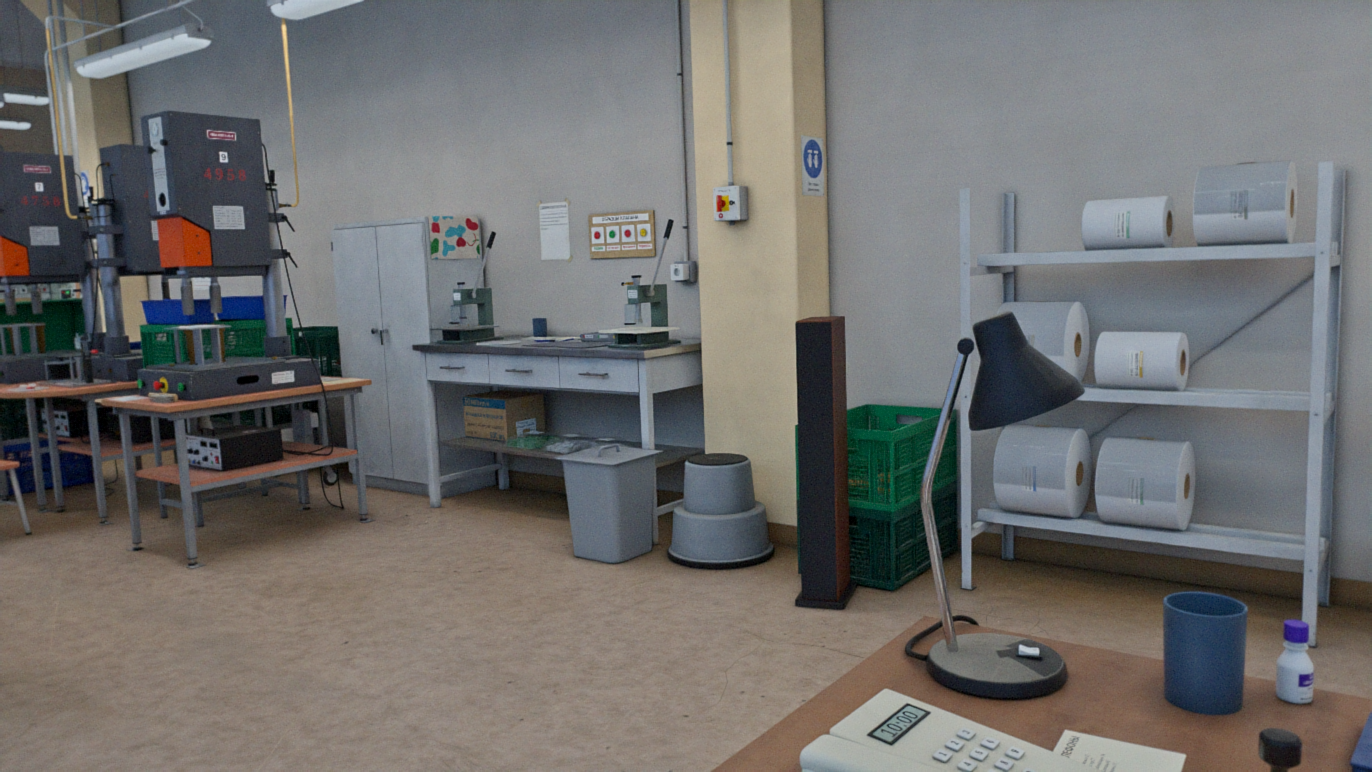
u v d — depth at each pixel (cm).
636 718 273.5
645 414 434.9
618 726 269.2
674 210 483.9
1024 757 86.2
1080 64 368.7
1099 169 369.0
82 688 307.5
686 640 328.8
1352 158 323.7
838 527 354.3
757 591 375.0
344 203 633.8
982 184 395.0
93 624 365.1
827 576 352.3
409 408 552.7
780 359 425.7
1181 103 350.7
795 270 416.7
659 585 386.2
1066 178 376.2
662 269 492.3
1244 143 340.9
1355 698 102.3
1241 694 100.6
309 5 459.1
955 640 112.5
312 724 277.0
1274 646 306.6
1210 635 98.8
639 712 277.1
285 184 668.6
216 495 528.5
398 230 540.7
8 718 287.9
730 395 443.0
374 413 571.7
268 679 309.2
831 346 341.9
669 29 473.5
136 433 539.0
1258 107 337.3
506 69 538.2
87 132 762.9
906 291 418.9
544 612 360.5
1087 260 344.4
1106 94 364.6
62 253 567.3
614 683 297.0
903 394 425.0
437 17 564.8
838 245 434.8
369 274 559.7
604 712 277.9
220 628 356.0
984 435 406.3
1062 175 376.9
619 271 508.5
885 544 367.4
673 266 476.8
